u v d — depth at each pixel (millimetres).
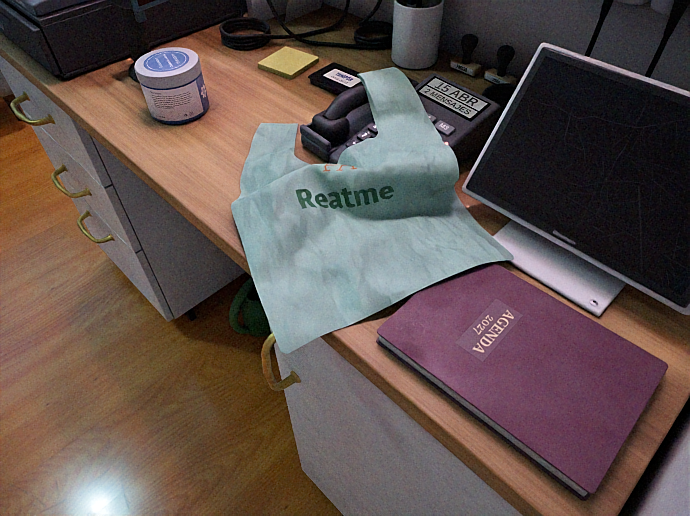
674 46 646
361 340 493
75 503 1095
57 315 1440
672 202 471
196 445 1177
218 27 989
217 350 1351
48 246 1628
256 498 1095
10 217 1726
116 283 1517
